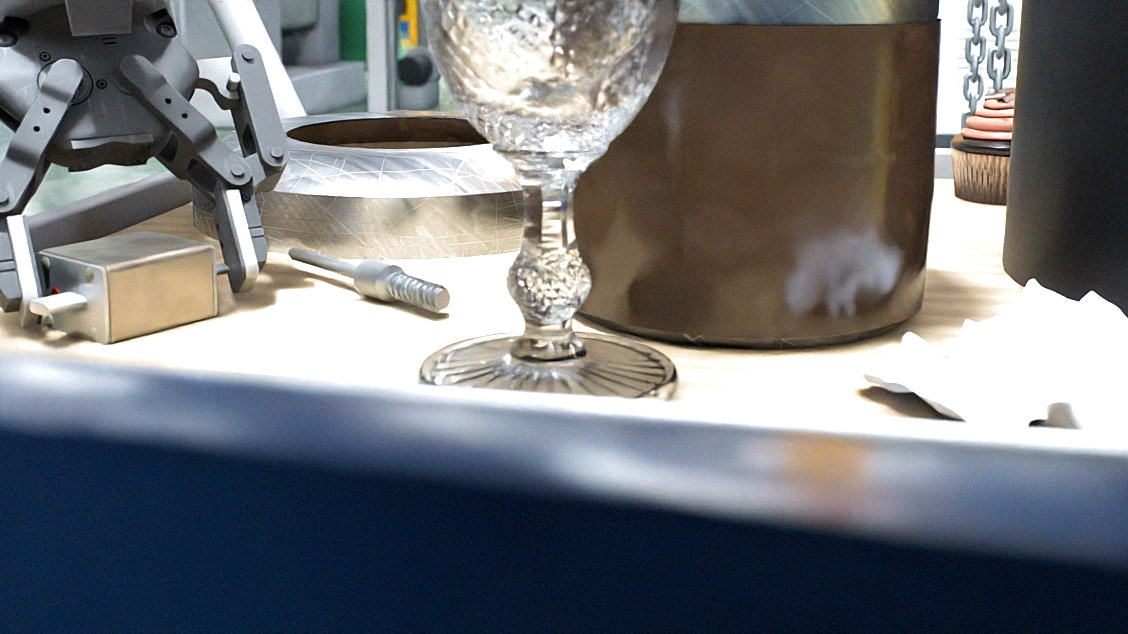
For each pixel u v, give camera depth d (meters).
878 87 0.469
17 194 0.495
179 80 0.545
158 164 4.745
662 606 0.084
